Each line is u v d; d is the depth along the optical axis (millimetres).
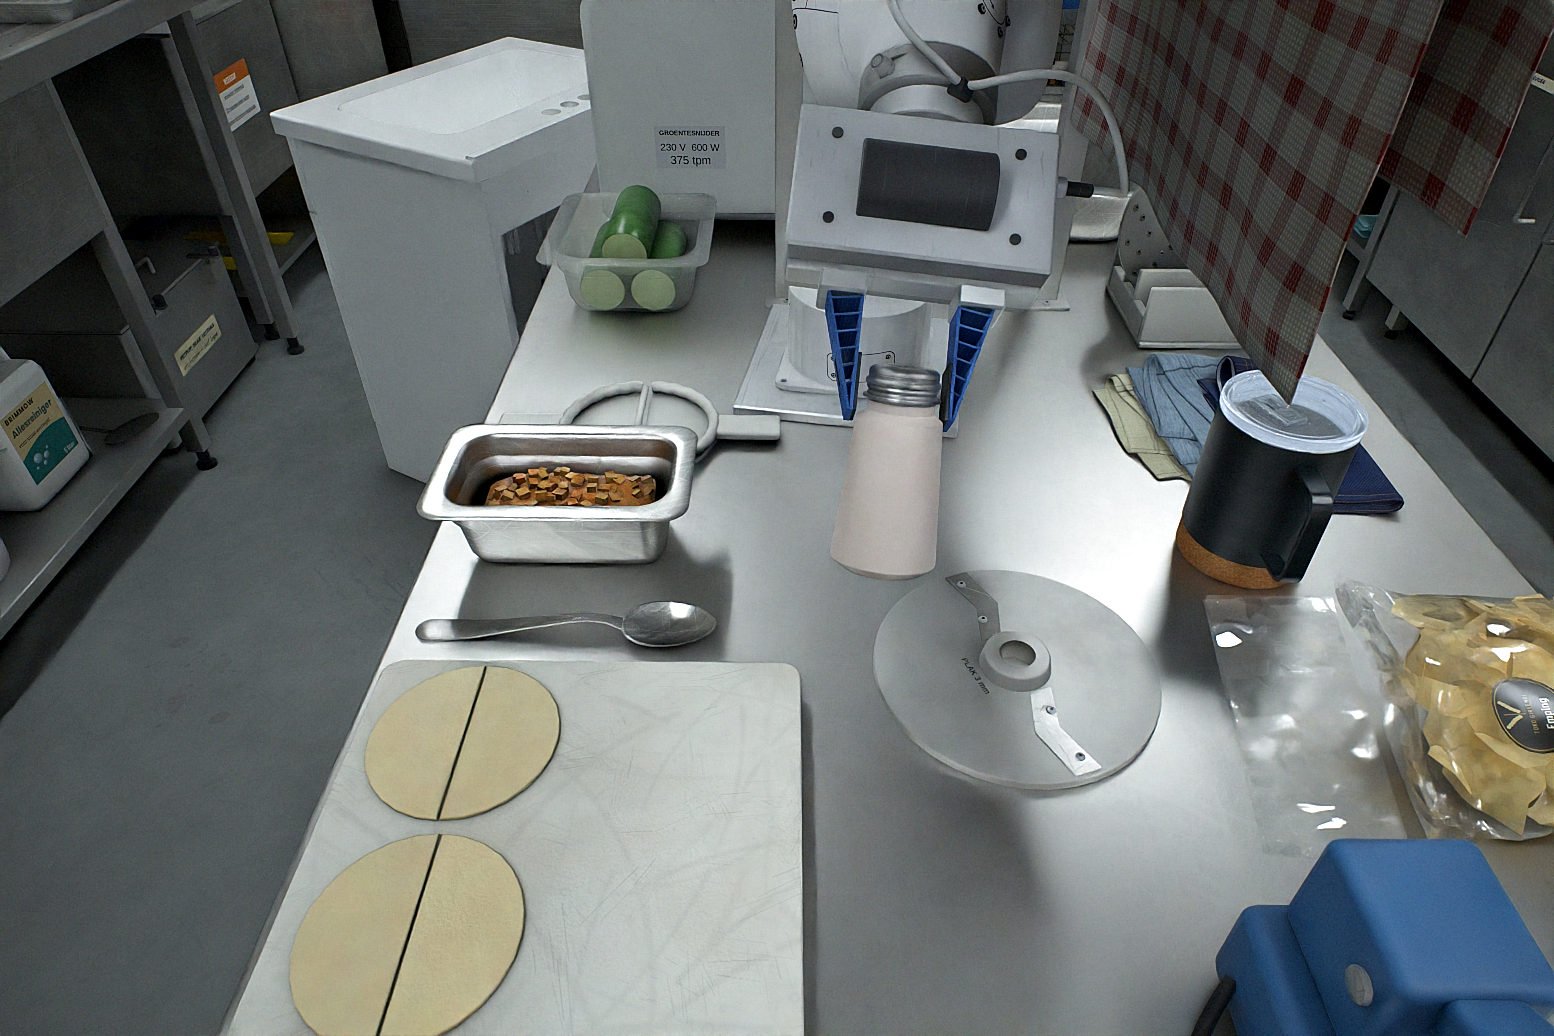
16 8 1810
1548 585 1991
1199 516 667
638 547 661
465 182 1626
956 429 800
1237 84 527
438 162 1614
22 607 1703
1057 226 940
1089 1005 453
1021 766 548
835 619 645
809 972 464
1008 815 531
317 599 1937
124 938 1402
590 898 473
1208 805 537
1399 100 388
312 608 1918
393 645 625
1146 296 932
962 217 503
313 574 1993
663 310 966
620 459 704
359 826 503
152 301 2197
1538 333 2100
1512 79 387
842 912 487
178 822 1548
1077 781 542
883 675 600
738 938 458
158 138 2366
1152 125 647
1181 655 622
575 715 559
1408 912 362
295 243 2869
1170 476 765
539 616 631
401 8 2822
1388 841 386
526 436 694
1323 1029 386
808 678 605
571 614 627
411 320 1912
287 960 449
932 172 495
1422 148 436
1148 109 655
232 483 2225
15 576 1735
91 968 1368
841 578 675
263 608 1917
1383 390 2563
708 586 668
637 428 701
